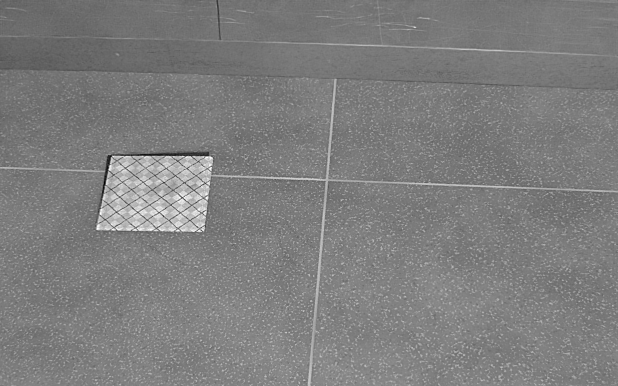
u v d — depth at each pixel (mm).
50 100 2032
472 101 2017
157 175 1893
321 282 1739
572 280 1735
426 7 1949
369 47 2010
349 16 1972
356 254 1777
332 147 1940
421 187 1874
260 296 1722
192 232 1812
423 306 1705
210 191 1873
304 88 2045
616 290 1720
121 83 2061
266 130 1971
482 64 2018
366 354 1647
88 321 1692
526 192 1864
